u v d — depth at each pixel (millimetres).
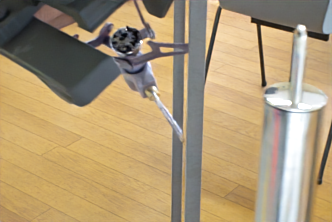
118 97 2766
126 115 2647
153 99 416
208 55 2446
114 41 402
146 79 414
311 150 245
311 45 3191
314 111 238
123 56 400
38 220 2112
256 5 2203
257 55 3098
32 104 2714
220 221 2113
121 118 2628
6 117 2629
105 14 278
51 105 2709
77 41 290
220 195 2224
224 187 2260
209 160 2392
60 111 2670
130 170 2339
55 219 2117
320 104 240
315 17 2110
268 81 2888
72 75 278
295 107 238
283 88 248
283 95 244
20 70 2962
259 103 2731
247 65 3013
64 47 291
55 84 279
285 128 241
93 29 276
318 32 2152
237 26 3371
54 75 282
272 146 246
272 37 3264
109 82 282
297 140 242
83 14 271
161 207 2170
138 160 2390
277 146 245
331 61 3051
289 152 244
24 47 300
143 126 2580
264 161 251
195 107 1084
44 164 2366
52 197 2210
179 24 1535
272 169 250
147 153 2427
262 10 2202
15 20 305
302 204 254
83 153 2424
